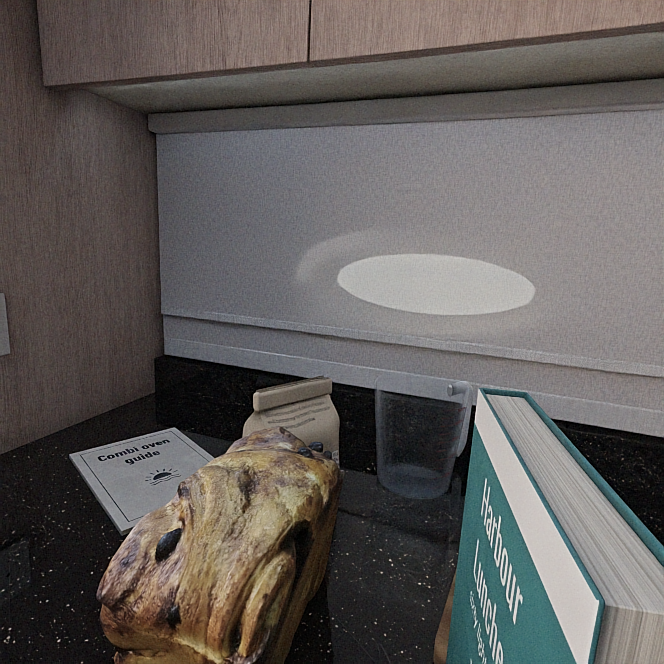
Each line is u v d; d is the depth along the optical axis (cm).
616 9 36.3
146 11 51.6
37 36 58.5
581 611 10.5
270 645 24.1
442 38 41.1
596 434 59.8
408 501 53.6
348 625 35.7
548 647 12.3
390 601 38.4
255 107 68.1
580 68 49.2
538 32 38.4
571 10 37.3
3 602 36.4
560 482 15.4
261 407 44.2
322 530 35.8
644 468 58.4
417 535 47.3
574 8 37.2
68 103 63.5
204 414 76.8
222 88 61.3
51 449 61.9
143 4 51.6
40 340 63.6
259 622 23.4
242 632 23.1
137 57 53.1
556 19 37.8
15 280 59.3
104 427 69.7
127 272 77.0
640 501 56.6
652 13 35.5
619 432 60.8
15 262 59.1
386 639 34.7
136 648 24.7
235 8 47.7
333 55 44.9
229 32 48.4
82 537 44.5
